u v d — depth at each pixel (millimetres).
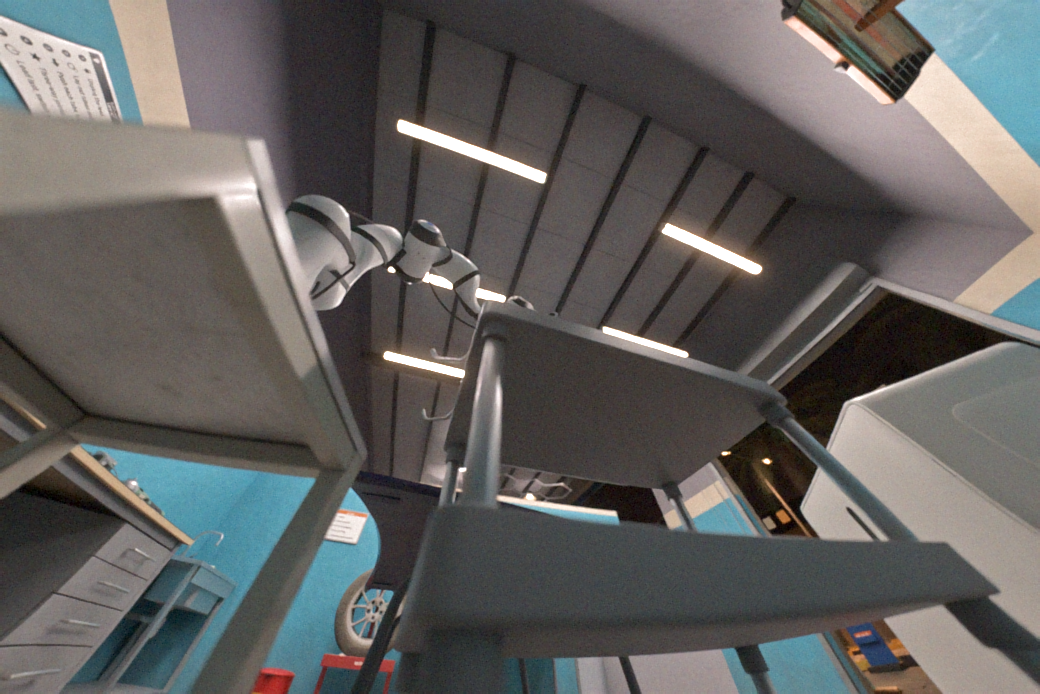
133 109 1084
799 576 177
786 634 271
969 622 222
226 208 141
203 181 125
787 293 3481
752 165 3094
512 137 3253
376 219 3829
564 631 125
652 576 151
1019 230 1647
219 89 1441
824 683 2052
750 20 1262
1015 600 334
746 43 1427
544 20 1972
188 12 1139
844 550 211
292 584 221
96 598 890
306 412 243
